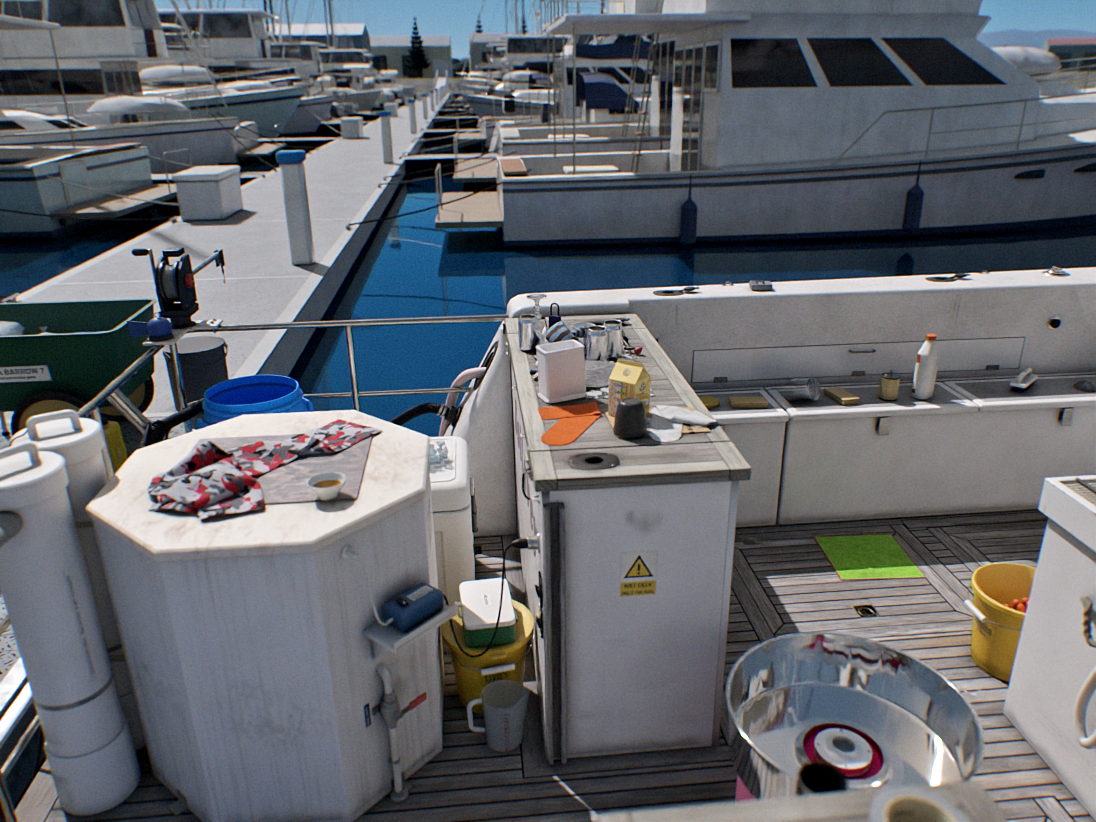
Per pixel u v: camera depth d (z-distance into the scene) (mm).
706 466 1946
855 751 1824
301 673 1850
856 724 1950
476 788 2120
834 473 3288
